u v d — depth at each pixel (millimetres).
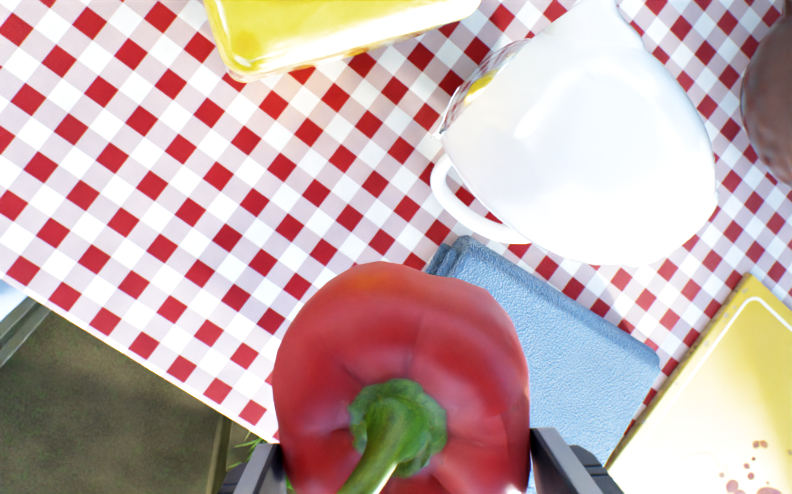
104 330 278
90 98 266
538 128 214
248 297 291
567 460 127
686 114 214
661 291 343
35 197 266
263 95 283
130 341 281
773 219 355
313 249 296
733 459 361
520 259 321
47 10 259
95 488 1024
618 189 208
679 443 351
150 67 270
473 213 295
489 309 148
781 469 371
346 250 300
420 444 140
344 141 294
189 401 1043
